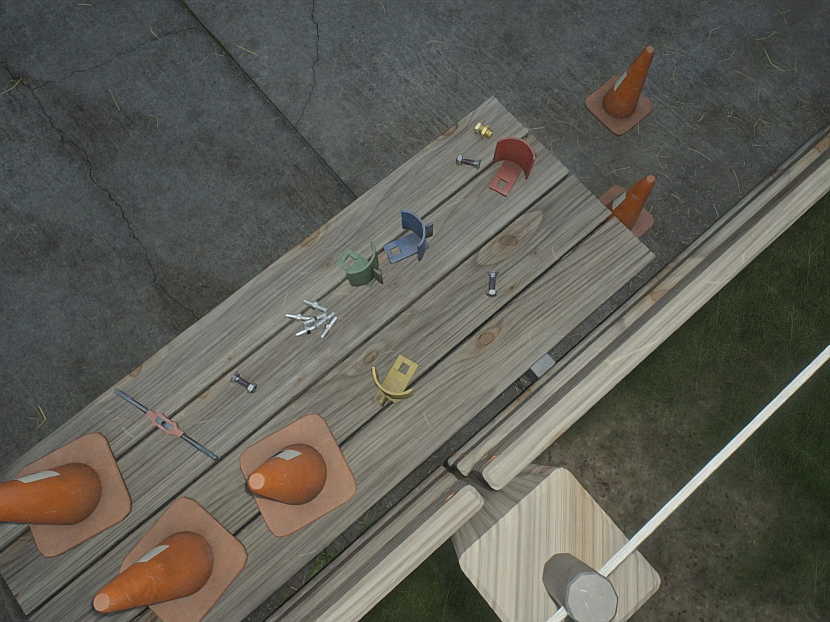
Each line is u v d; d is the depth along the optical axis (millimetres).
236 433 1175
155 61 2132
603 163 2006
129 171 2018
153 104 2086
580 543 427
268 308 1243
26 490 968
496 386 1194
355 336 1225
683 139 2027
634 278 1898
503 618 418
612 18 2160
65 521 1081
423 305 1241
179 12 2187
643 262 1260
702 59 2110
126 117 2073
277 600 1661
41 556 1119
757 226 616
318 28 2162
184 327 1871
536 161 1326
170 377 1206
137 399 1195
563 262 1262
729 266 603
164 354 1219
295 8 2186
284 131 2052
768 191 1030
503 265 1262
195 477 1157
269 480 872
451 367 1206
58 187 2005
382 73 2109
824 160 662
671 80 2089
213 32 2162
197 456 1165
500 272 1258
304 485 1025
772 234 611
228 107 2079
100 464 1151
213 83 2106
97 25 2176
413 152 2025
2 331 1874
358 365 1209
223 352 1219
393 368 1200
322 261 1269
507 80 2096
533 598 418
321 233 1286
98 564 1114
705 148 2017
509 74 2102
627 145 2023
